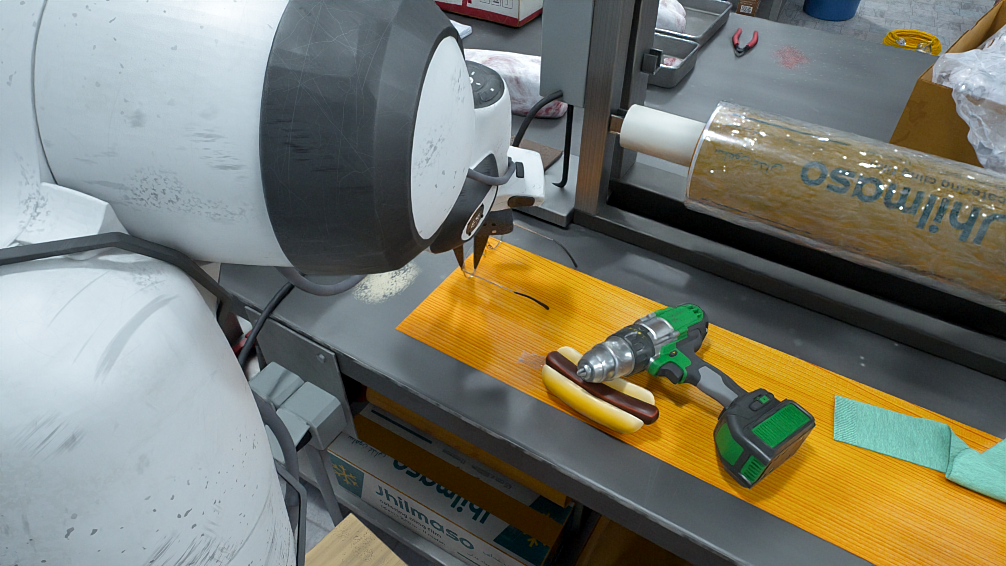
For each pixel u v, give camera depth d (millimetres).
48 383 155
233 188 178
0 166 179
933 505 678
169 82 168
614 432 741
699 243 954
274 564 254
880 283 903
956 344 810
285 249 191
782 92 1392
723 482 695
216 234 192
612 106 883
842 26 3949
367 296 904
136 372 169
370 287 918
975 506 677
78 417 159
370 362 815
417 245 209
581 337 850
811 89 1405
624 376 747
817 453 724
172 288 189
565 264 960
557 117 1288
